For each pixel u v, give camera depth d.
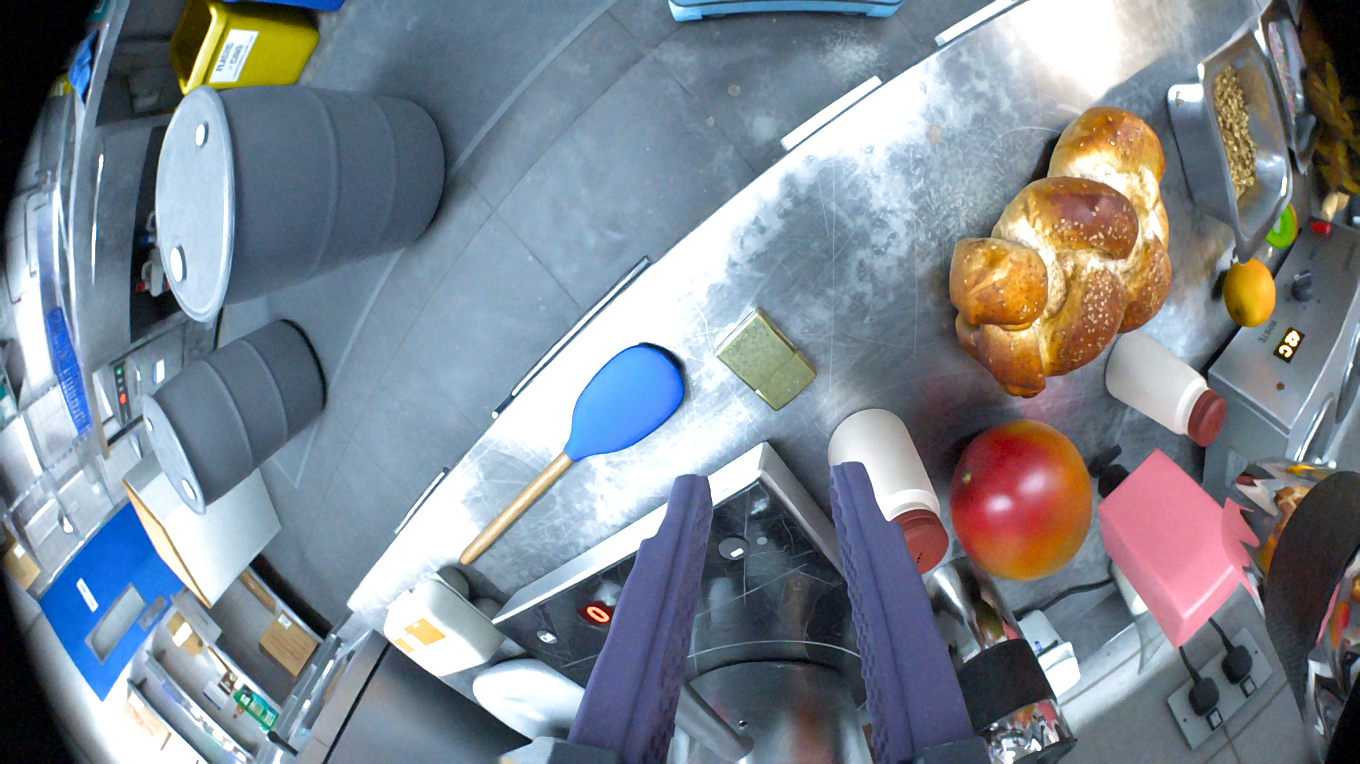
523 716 0.451
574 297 1.175
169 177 0.323
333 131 0.561
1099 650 0.348
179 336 0.958
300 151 0.491
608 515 0.339
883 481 0.228
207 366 0.814
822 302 0.257
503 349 1.254
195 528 1.119
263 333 1.088
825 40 0.836
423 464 1.479
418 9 0.775
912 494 0.216
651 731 0.064
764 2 0.719
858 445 0.262
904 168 0.217
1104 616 0.371
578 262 1.131
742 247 0.246
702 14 0.775
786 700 0.279
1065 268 0.188
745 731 0.260
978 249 0.194
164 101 0.452
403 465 1.493
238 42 0.454
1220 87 0.105
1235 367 0.197
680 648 0.087
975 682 0.244
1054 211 0.169
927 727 0.051
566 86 0.920
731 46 0.863
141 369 0.761
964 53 0.179
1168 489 0.194
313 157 0.527
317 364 1.301
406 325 1.231
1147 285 0.169
